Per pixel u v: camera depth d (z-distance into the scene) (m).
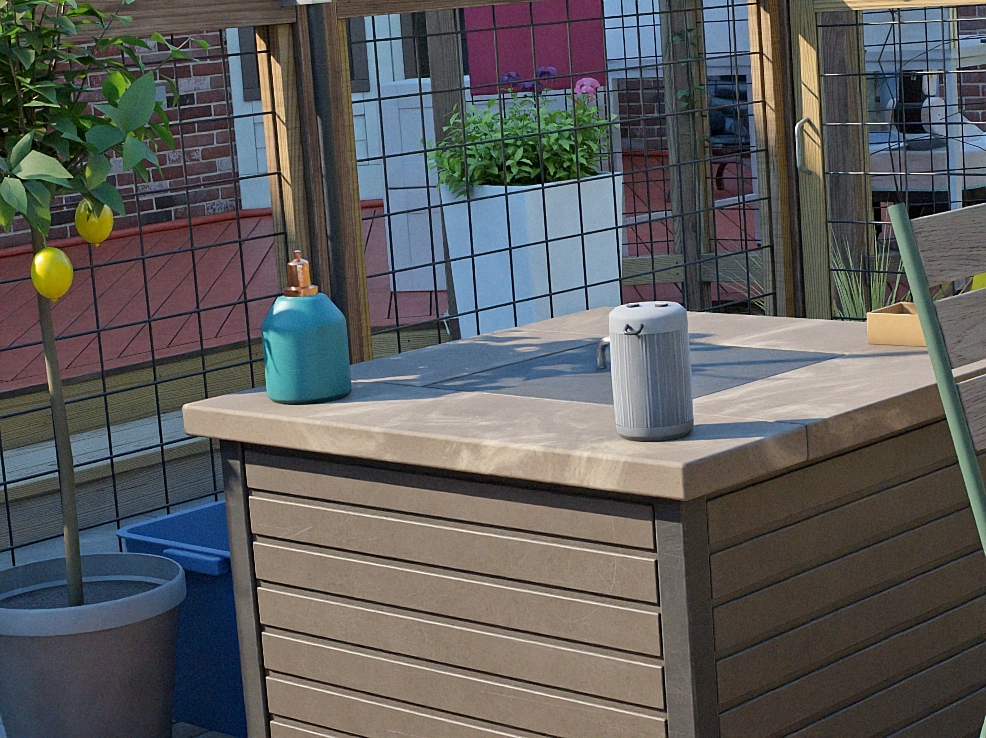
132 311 8.519
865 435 2.528
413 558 2.652
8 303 9.033
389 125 8.384
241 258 3.825
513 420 2.589
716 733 2.417
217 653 3.282
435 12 7.455
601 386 2.764
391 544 2.674
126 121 2.935
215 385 7.552
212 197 11.649
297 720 2.860
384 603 2.702
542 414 2.612
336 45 3.887
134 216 11.302
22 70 2.985
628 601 2.438
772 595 2.478
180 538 3.472
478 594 2.588
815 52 4.755
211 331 7.857
